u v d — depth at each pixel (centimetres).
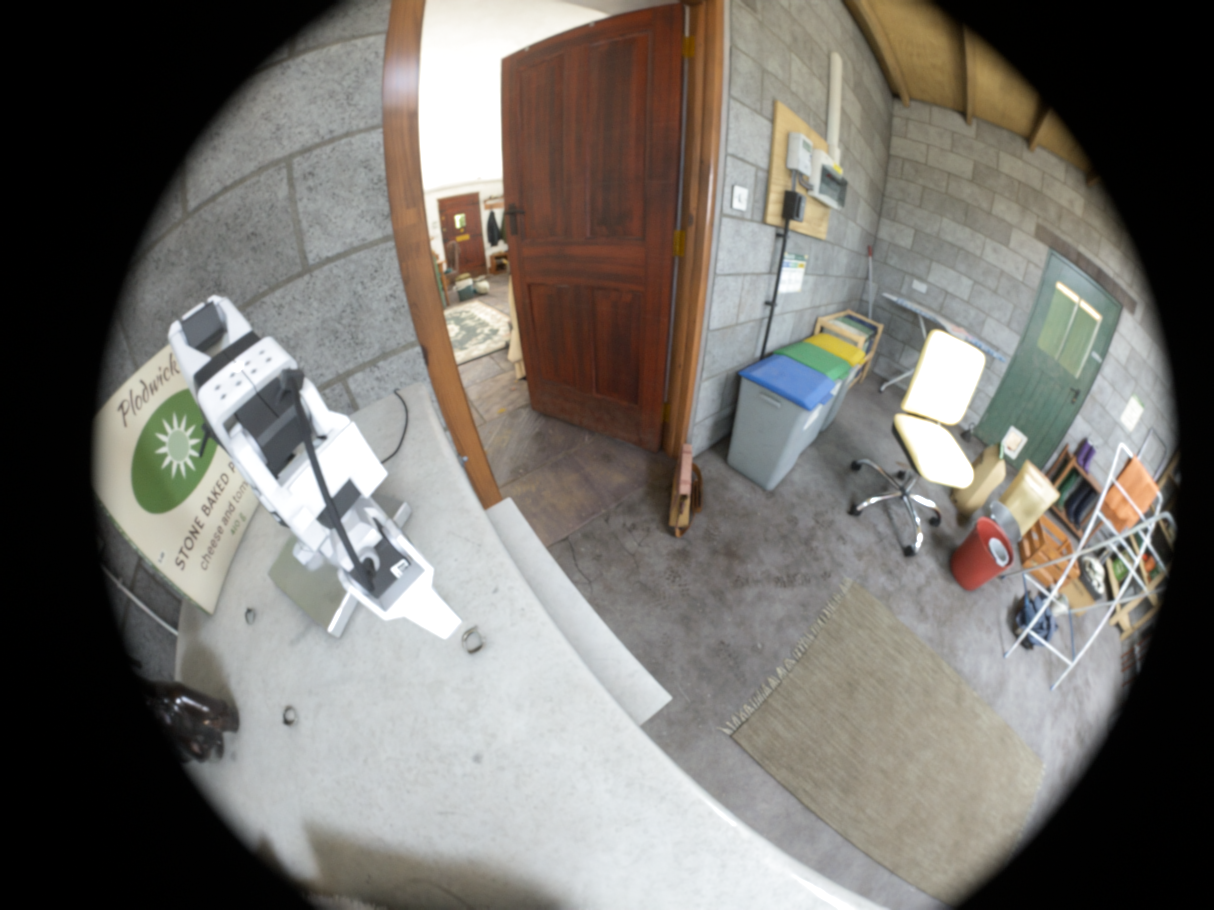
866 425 194.6
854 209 144.2
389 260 39.7
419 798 10.3
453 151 217.2
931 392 105.2
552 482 148.9
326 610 17.8
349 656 16.8
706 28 35.7
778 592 108.9
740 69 47.4
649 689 20.4
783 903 5.3
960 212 119.2
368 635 18.7
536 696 17.8
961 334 150.6
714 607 105.7
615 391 152.2
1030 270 89.2
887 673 78.2
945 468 95.0
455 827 9.5
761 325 139.6
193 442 13.5
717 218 86.8
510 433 175.9
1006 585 90.8
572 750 15.2
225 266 15.0
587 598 107.8
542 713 17.0
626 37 44.4
